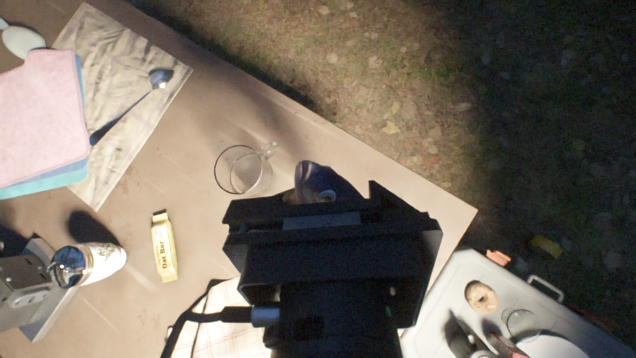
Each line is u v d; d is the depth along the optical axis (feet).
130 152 1.589
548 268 3.708
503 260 2.450
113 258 1.384
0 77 1.782
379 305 0.324
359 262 0.335
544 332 2.297
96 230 1.550
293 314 0.316
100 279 1.370
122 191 1.564
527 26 4.217
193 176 1.520
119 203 1.556
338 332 0.281
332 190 0.457
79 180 1.600
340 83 4.477
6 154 1.679
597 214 3.718
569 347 2.199
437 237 0.353
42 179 1.626
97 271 1.295
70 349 1.468
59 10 1.823
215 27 4.935
